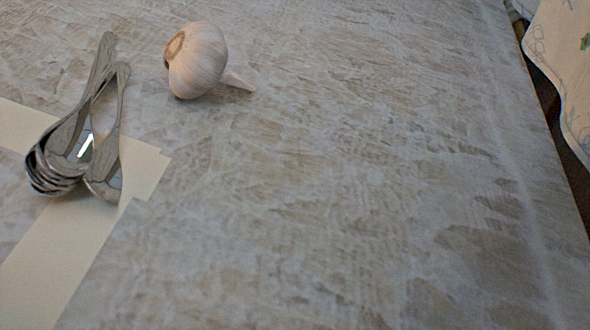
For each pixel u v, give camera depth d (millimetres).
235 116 392
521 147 406
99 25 475
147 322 252
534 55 524
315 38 507
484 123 426
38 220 292
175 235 296
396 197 343
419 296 284
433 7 605
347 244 306
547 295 295
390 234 317
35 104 374
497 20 598
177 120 379
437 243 316
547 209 352
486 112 440
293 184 341
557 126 681
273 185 338
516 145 407
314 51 487
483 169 378
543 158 398
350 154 373
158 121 376
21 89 386
